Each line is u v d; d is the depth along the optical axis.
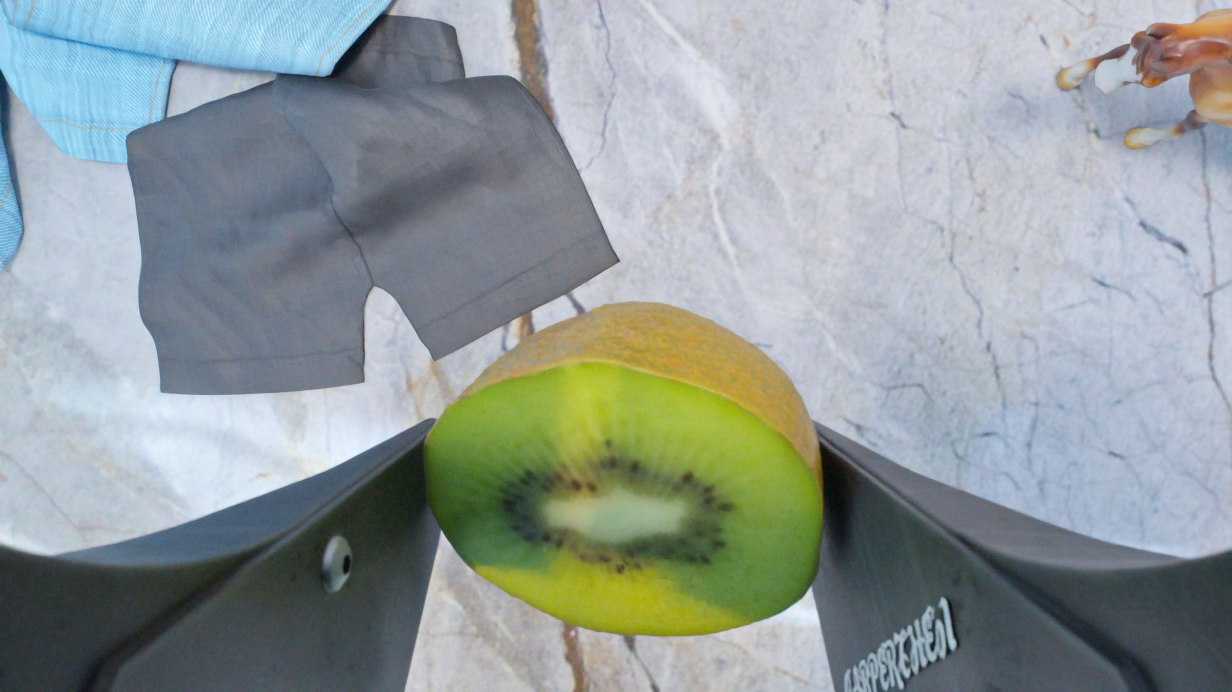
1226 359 0.450
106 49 0.462
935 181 0.453
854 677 0.114
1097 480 0.457
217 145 0.464
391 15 0.462
